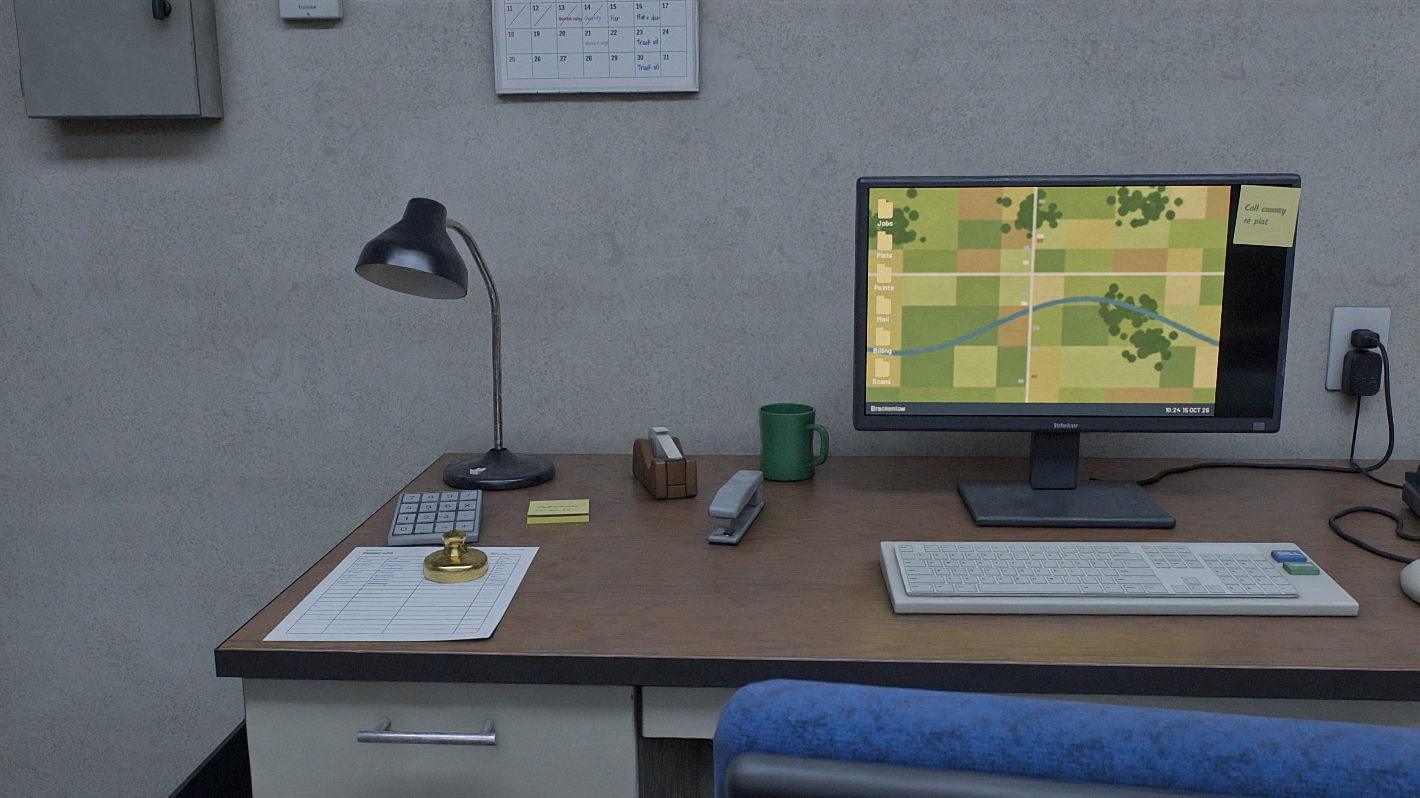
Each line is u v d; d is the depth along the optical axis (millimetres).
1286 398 1795
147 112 1737
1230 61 1708
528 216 1814
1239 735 389
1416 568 1220
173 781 2039
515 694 1125
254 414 1903
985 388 1506
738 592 1251
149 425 1917
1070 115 1736
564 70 1759
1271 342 1473
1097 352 1489
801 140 1767
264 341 1878
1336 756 379
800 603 1218
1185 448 1819
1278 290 1460
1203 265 1460
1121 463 1761
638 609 1206
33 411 1925
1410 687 1053
